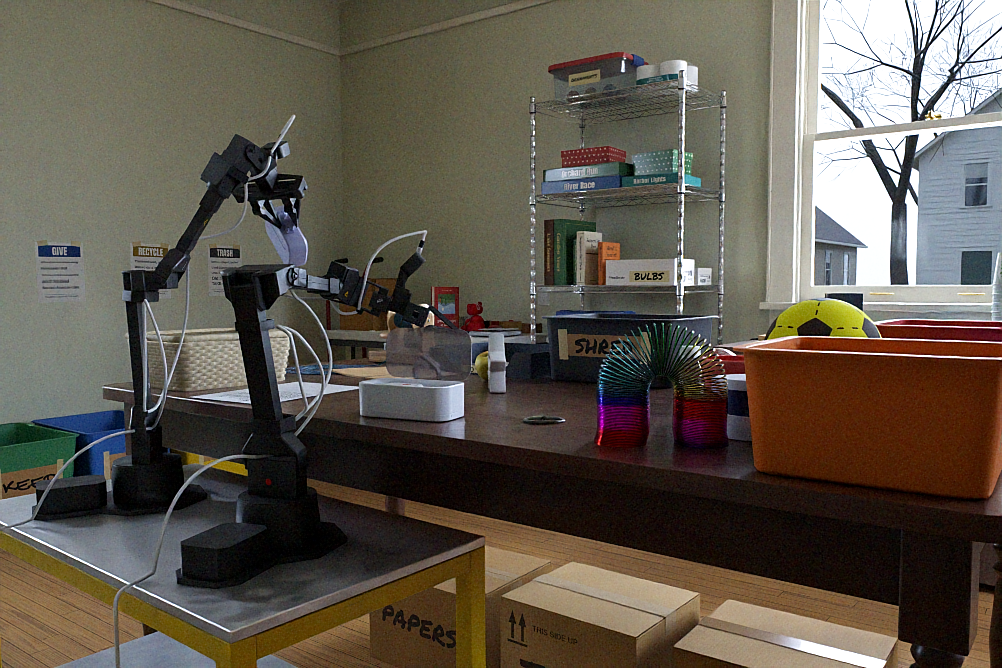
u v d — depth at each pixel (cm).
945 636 84.9
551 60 414.8
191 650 163.4
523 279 433.3
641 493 108.3
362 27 496.0
